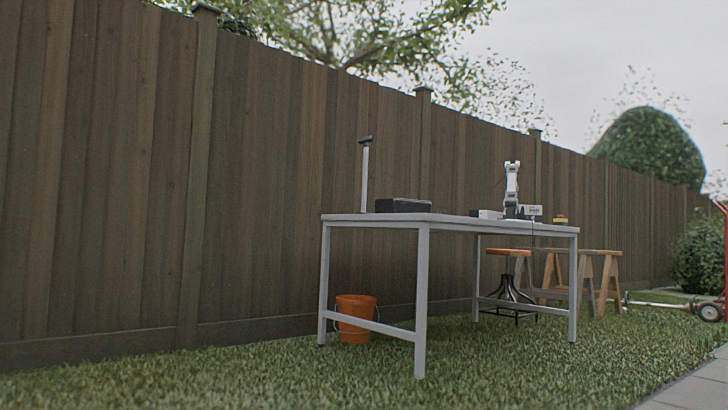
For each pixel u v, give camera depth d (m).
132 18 2.309
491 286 4.368
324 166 3.095
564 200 5.429
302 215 2.965
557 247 5.281
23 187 2.001
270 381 1.997
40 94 2.056
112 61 2.242
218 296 2.574
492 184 4.418
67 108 2.122
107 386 1.828
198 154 2.495
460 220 2.311
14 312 1.971
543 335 3.250
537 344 3.012
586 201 5.826
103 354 2.191
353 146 3.260
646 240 7.297
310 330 2.983
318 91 3.071
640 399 2.009
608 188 6.323
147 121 2.345
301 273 2.949
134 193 2.303
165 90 2.410
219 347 2.573
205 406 1.704
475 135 4.249
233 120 2.665
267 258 2.797
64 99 2.105
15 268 1.978
